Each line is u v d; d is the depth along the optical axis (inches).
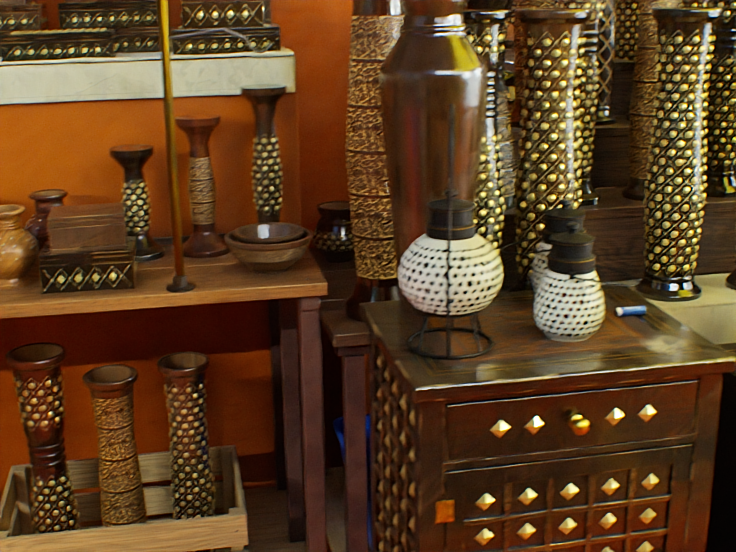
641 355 56.28
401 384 54.95
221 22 72.59
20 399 72.81
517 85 82.68
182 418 75.46
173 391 74.70
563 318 57.50
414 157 59.75
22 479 79.78
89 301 62.65
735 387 67.39
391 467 62.28
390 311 64.49
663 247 72.56
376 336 60.95
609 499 57.60
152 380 91.03
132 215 70.80
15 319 87.08
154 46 76.96
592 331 58.18
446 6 58.17
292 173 75.92
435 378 53.52
